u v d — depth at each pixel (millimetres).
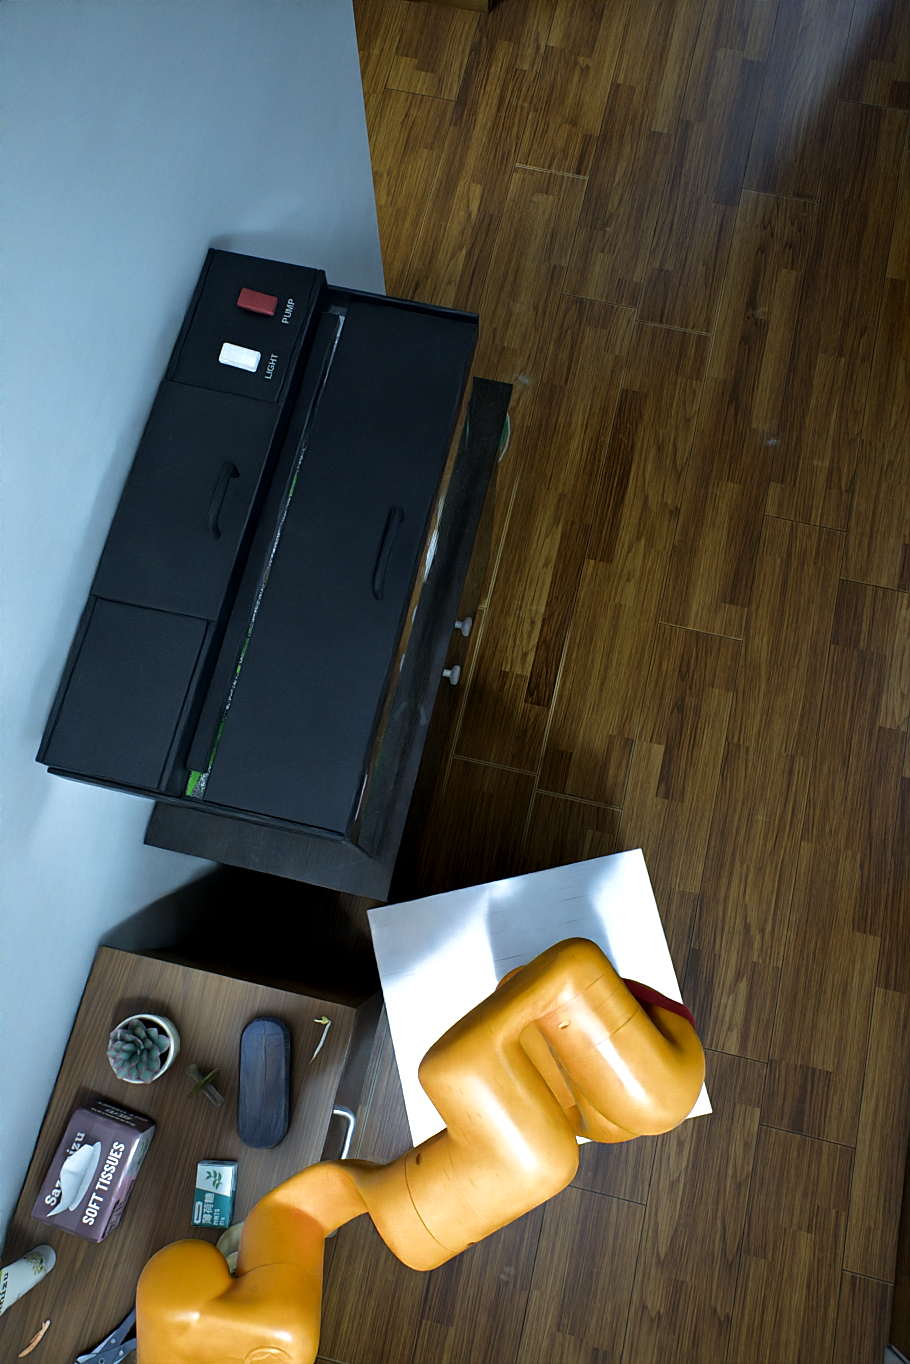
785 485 2252
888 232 2412
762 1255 1869
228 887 1911
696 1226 1881
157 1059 1137
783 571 2201
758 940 2008
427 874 2047
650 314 2363
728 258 2399
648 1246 1874
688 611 2180
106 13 821
